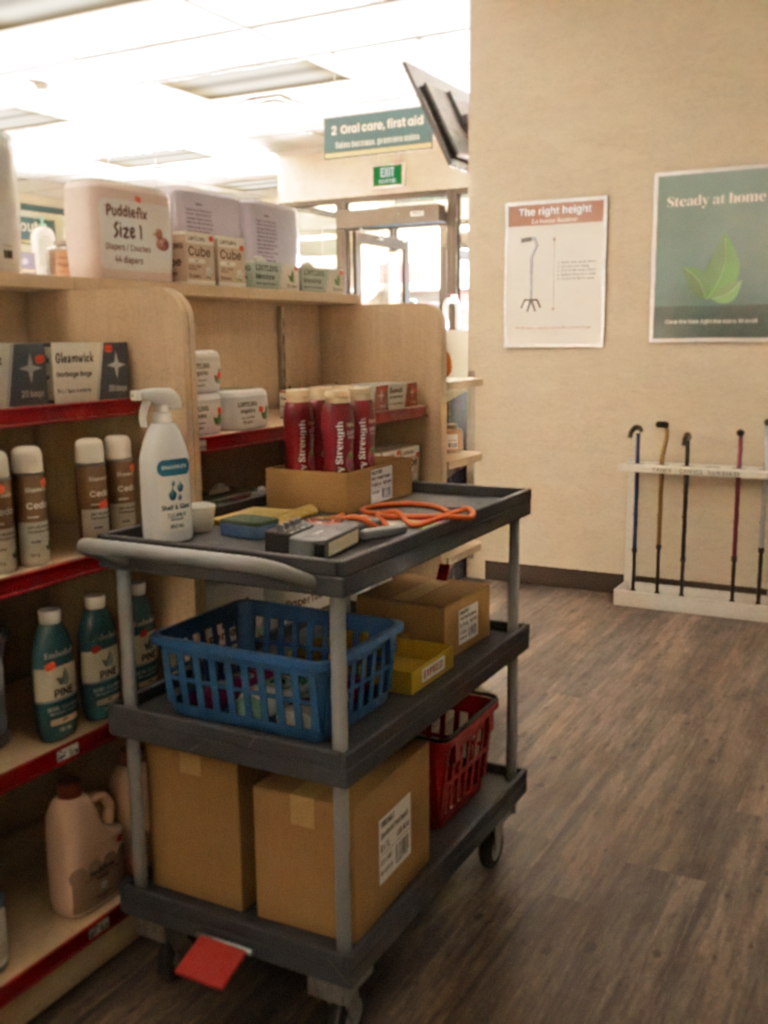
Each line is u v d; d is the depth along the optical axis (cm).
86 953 193.8
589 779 278.8
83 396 193.0
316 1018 181.9
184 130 799.2
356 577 154.7
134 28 536.2
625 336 457.3
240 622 200.5
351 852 167.5
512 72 462.4
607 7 438.2
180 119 759.0
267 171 998.9
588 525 479.9
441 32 548.2
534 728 315.4
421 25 535.4
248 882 181.1
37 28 534.4
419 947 202.8
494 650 209.0
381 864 177.0
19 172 991.0
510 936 206.2
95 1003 186.6
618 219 450.4
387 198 872.8
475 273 486.5
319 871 171.1
